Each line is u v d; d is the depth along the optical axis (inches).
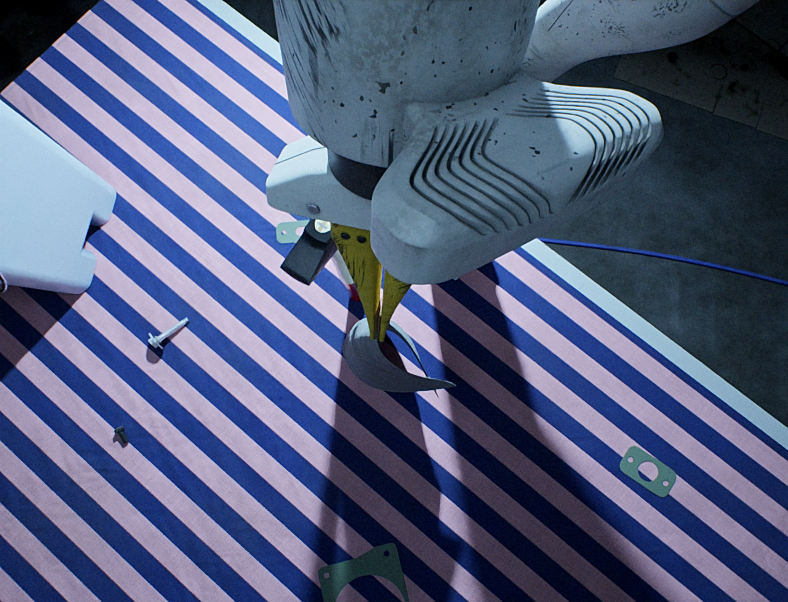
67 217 24.50
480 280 27.47
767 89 64.33
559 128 4.15
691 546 25.03
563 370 26.59
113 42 30.12
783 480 25.58
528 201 3.77
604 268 60.37
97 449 25.92
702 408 26.23
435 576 24.81
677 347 26.92
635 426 26.07
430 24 3.62
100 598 24.66
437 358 26.72
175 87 29.58
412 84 4.03
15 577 24.84
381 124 4.42
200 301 27.29
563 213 4.26
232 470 25.72
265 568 24.89
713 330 59.01
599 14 10.90
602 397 26.34
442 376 26.55
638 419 26.13
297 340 26.90
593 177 4.23
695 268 60.35
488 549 25.02
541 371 26.59
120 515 25.34
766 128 63.36
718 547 25.02
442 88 4.10
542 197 3.84
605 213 61.60
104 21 30.38
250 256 27.74
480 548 25.03
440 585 24.73
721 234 61.10
